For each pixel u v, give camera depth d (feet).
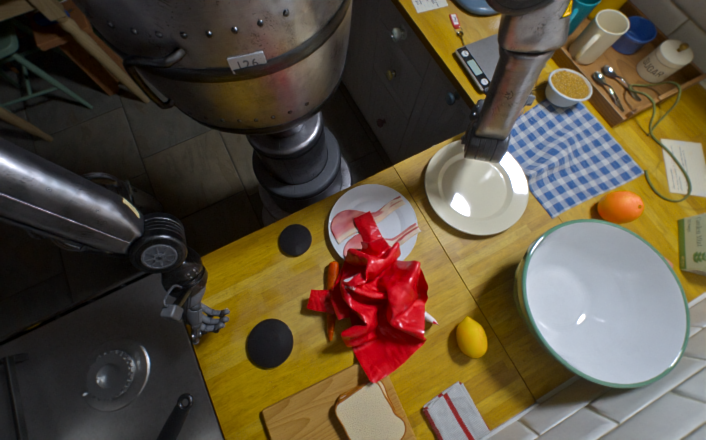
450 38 2.625
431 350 1.920
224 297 2.010
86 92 6.001
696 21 2.371
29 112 5.870
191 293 1.449
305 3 1.013
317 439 1.738
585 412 1.572
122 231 1.134
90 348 1.951
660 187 2.236
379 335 1.927
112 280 4.971
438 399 1.816
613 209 2.001
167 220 1.322
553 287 1.989
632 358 1.624
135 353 1.932
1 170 0.870
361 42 4.038
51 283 4.956
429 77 2.959
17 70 6.103
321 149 2.672
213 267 2.066
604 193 2.222
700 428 1.196
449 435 1.753
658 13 2.546
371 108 4.818
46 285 4.946
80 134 5.735
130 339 1.961
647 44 2.577
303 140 2.358
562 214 2.176
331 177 2.993
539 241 1.664
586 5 2.295
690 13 2.379
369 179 2.251
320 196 3.133
